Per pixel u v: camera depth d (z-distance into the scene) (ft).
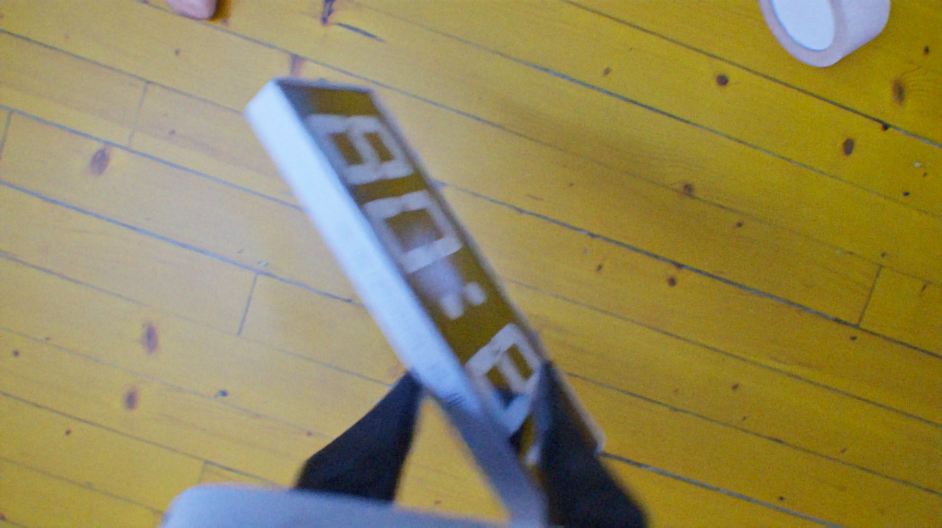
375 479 0.467
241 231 1.791
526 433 0.638
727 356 1.873
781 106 1.801
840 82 1.799
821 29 1.595
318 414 1.853
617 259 1.832
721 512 1.924
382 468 0.480
